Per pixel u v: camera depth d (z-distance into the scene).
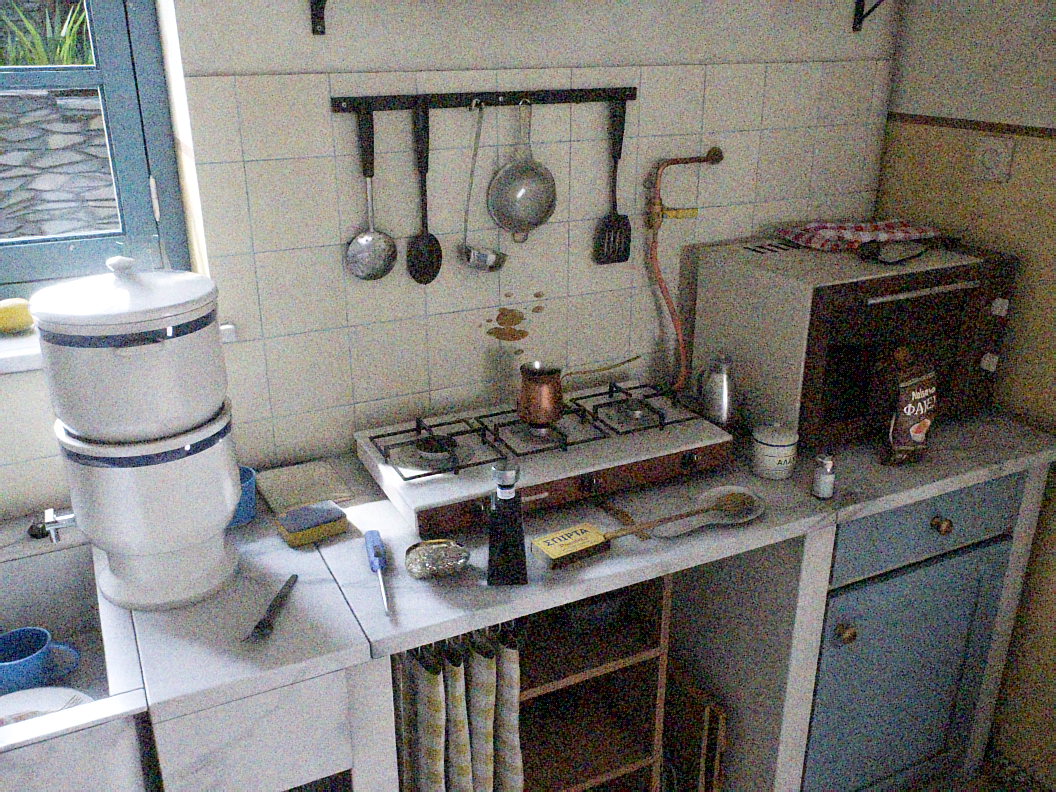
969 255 1.852
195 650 1.235
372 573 1.408
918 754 2.031
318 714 1.253
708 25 1.852
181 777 1.191
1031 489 1.879
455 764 1.421
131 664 1.209
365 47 1.574
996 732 2.138
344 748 1.292
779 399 1.768
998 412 1.994
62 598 1.511
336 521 1.502
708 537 1.505
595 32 1.750
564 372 1.964
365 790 1.370
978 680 2.025
